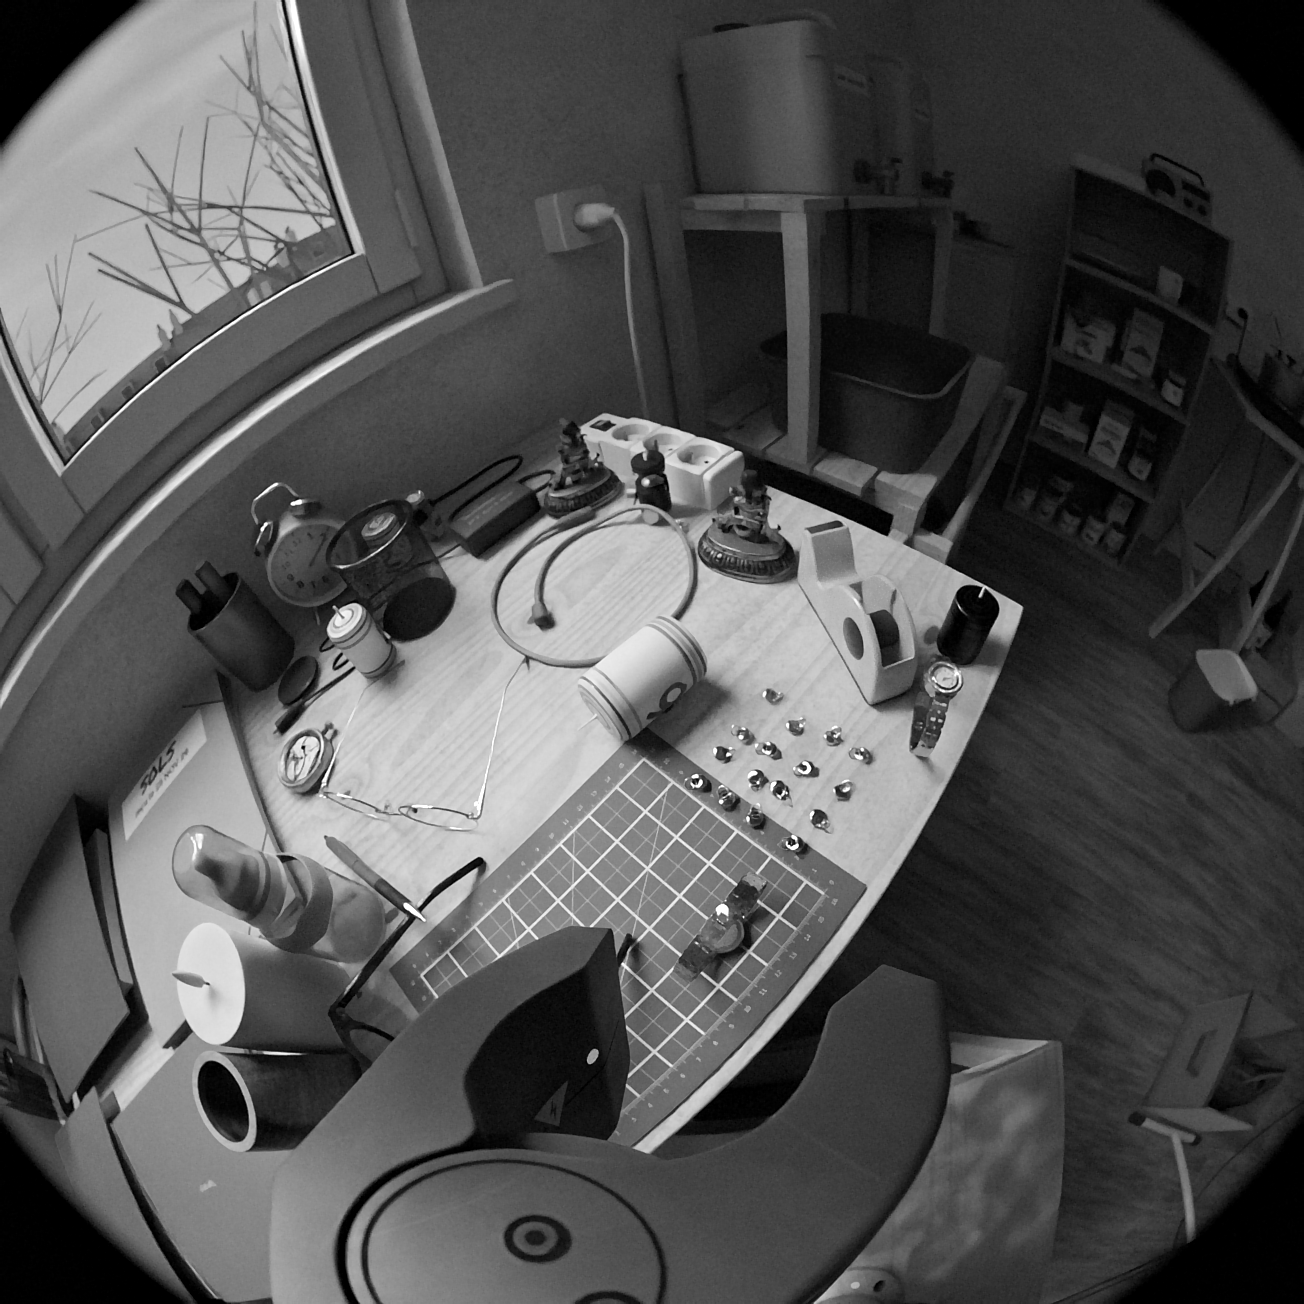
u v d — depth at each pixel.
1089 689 1.000
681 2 0.322
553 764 0.328
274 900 0.187
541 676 0.376
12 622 0.229
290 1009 0.175
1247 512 0.789
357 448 0.474
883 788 0.281
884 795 0.278
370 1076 0.052
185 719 0.374
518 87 0.329
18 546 0.210
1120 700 0.955
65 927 0.194
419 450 0.534
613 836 0.289
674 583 0.415
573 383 0.650
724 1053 0.200
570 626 0.403
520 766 0.330
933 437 0.629
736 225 0.513
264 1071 0.135
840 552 0.347
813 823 0.273
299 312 0.383
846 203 0.458
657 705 0.310
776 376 0.674
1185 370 0.758
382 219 0.385
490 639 0.408
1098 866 0.736
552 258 0.516
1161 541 1.164
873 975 0.087
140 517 0.295
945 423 0.661
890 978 0.085
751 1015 0.212
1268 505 0.521
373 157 0.325
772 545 0.394
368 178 0.340
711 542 0.409
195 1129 0.120
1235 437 0.715
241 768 0.326
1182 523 0.997
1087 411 1.204
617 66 0.372
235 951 0.164
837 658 0.346
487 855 0.292
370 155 0.321
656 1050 0.206
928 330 1.000
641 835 0.287
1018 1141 0.160
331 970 0.231
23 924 0.168
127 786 0.328
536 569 0.453
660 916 0.255
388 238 0.406
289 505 0.385
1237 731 0.759
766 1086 0.546
